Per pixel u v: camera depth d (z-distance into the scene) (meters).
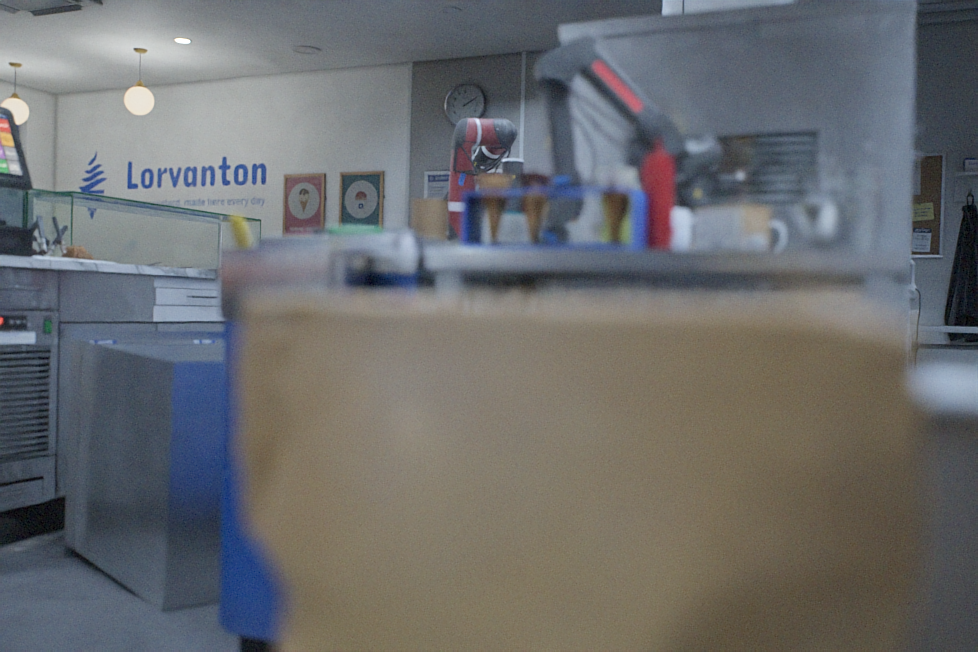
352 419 0.659
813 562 0.514
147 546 2.511
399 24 6.195
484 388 0.618
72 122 8.528
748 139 2.019
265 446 0.734
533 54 6.748
